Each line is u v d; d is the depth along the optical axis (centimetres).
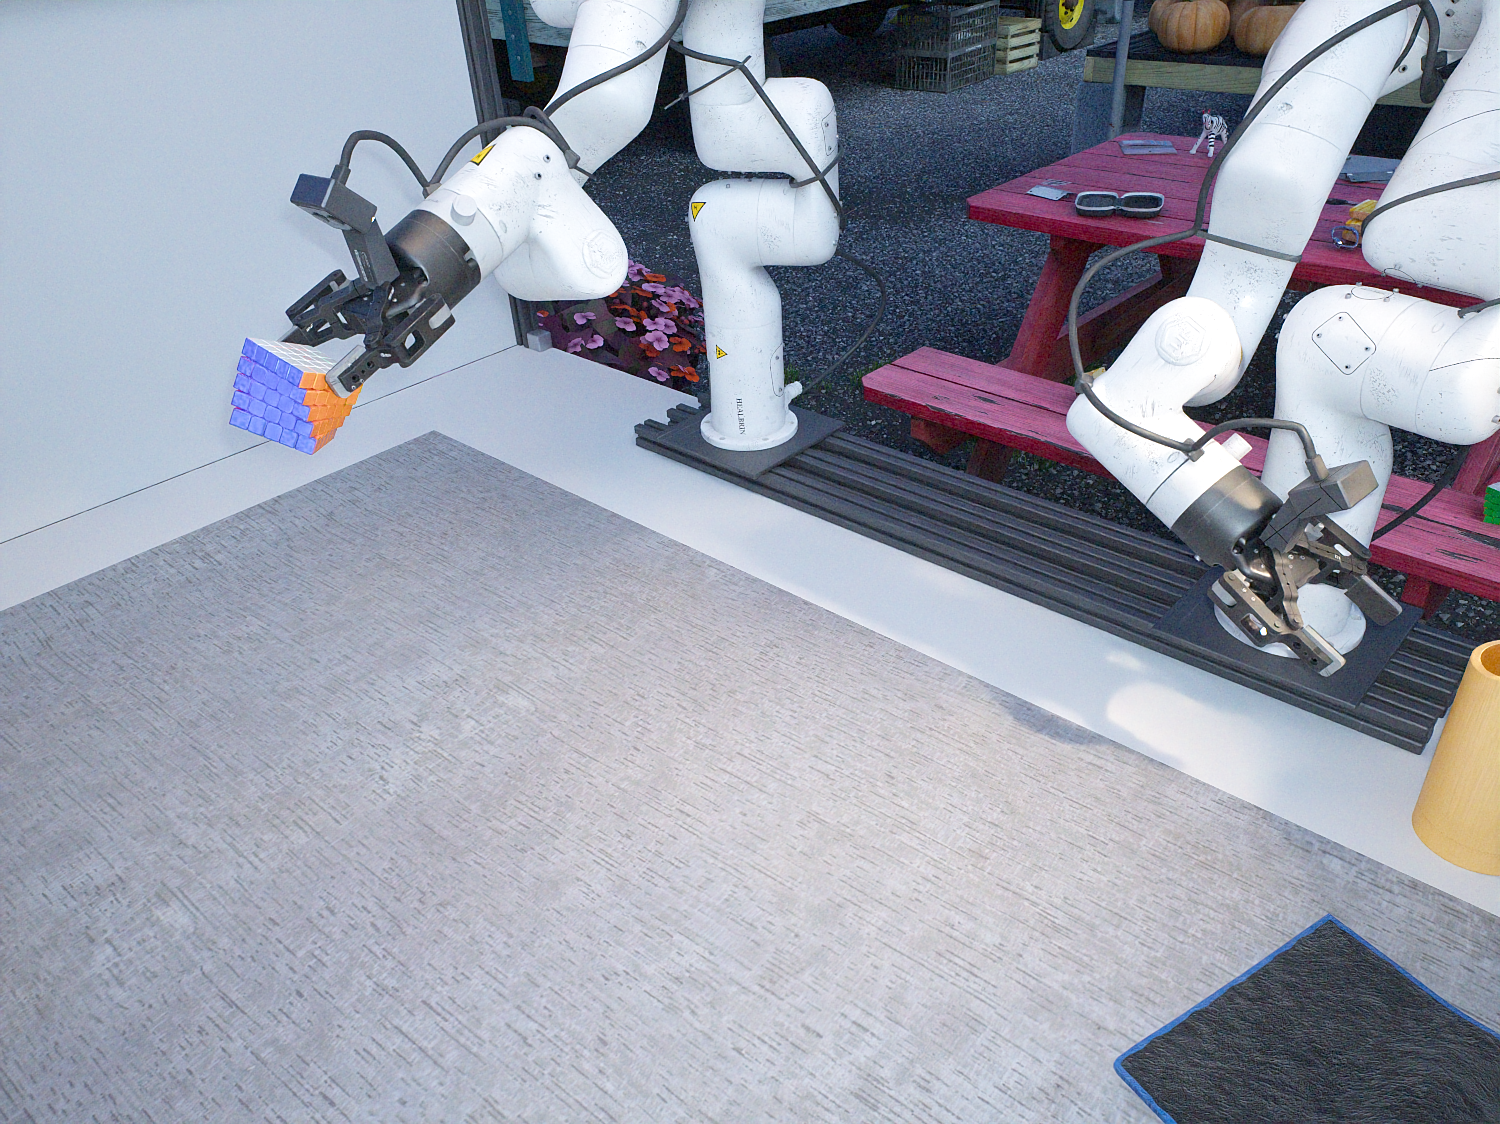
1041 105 693.5
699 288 449.0
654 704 106.1
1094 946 81.0
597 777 98.2
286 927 86.4
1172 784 94.0
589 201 97.6
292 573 129.2
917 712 103.2
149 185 137.4
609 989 80.1
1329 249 234.5
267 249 150.3
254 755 103.2
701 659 111.6
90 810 98.4
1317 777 94.0
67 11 126.0
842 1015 77.4
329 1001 80.7
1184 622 106.7
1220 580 87.7
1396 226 87.9
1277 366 93.5
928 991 78.6
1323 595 99.2
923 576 122.0
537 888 88.2
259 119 144.2
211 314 147.7
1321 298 90.7
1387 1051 72.6
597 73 98.0
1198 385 90.5
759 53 119.0
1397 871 85.5
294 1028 79.0
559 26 106.3
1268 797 92.4
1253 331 98.3
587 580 124.7
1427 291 216.8
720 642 113.8
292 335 88.5
